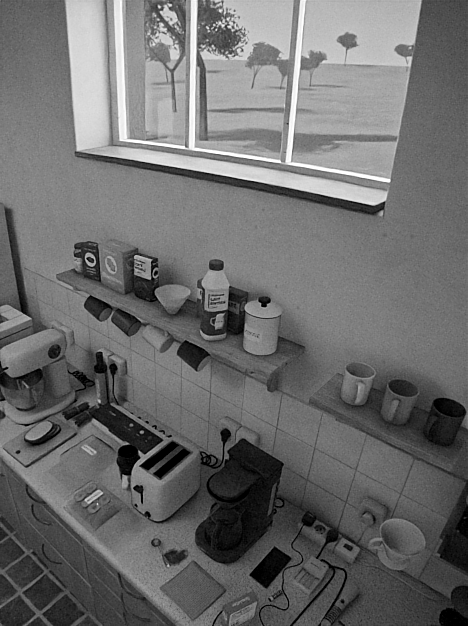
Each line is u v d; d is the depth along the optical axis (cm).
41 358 207.9
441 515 130.4
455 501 125.4
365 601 139.4
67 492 178.5
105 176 178.6
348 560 150.6
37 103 190.8
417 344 118.3
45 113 189.6
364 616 135.2
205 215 151.9
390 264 115.5
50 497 176.2
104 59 177.7
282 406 158.9
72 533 181.3
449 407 112.8
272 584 145.5
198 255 160.8
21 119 203.4
